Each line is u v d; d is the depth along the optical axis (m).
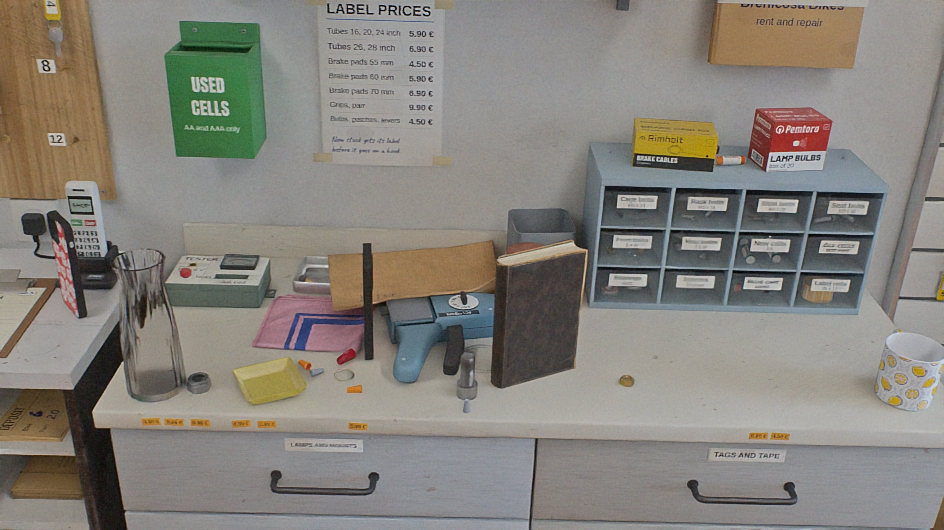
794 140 1.503
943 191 1.652
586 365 1.420
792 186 1.480
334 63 1.577
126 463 1.340
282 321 1.500
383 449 1.330
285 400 1.316
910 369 1.308
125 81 1.593
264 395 1.315
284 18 1.546
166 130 1.631
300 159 1.655
